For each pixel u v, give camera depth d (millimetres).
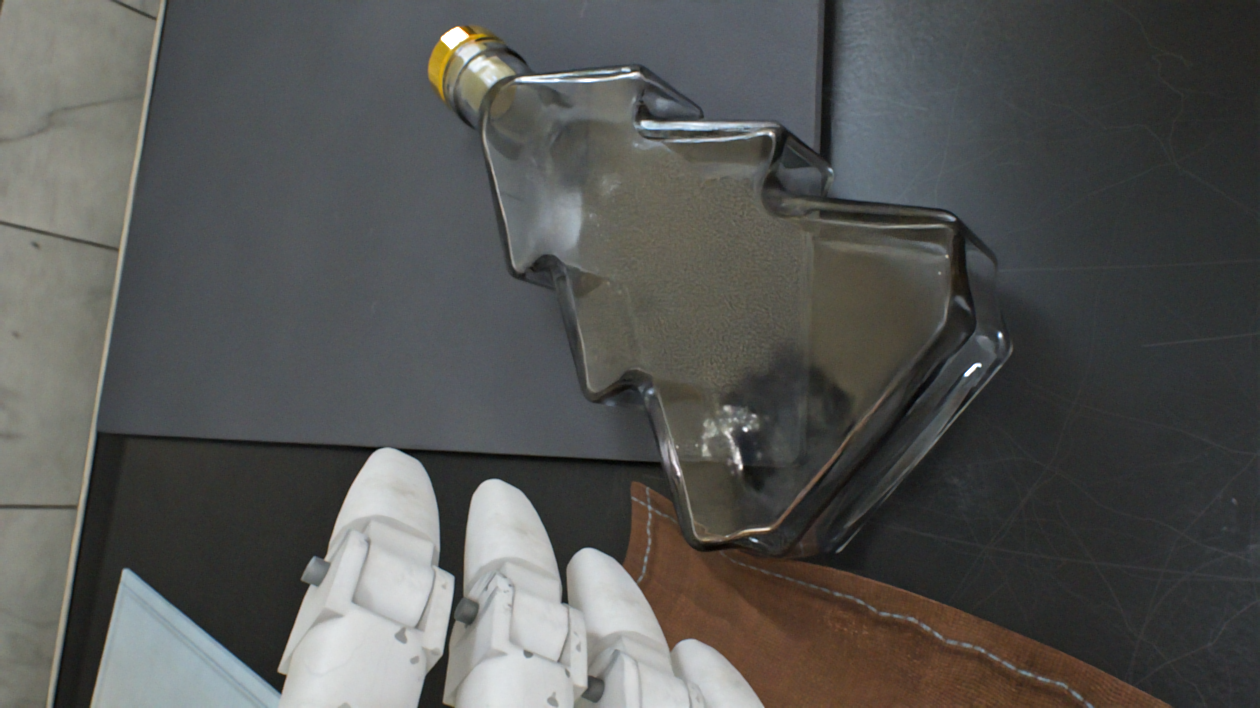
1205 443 147
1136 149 161
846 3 208
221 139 421
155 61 506
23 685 433
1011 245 173
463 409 268
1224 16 156
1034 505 162
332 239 337
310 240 348
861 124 200
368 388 303
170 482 399
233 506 358
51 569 447
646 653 117
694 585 205
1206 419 147
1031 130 174
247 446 359
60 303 459
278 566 327
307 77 374
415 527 105
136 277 461
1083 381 160
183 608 370
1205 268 151
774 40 216
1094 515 155
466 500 265
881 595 170
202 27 462
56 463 452
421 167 306
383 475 114
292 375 338
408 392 288
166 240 443
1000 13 183
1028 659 155
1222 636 141
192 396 392
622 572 137
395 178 315
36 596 440
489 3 297
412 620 93
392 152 320
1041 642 157
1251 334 145
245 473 356
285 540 327
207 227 413
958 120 185
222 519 362
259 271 371
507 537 118
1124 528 152
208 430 376
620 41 251
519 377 254
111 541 431
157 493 406
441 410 275
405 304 298
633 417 224
